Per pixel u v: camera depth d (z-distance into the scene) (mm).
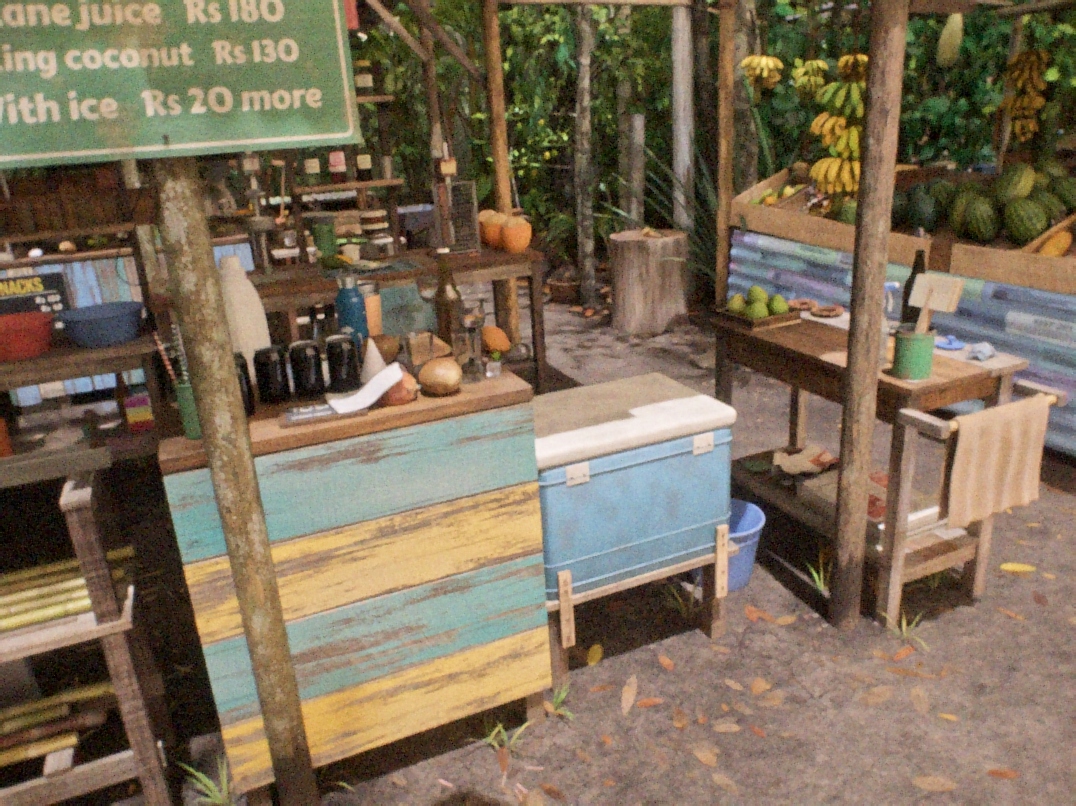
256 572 1577
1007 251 3394
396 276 3471
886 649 2259
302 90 1359
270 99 1344
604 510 2043
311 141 1387
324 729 1790
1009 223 3531
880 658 2225
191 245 1369
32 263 4463
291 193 3742
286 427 1598
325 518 1651
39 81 1213
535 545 1876
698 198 6730
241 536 1545
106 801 1911
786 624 2394
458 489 1754
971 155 7053
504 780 1898
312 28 1339
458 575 1817
